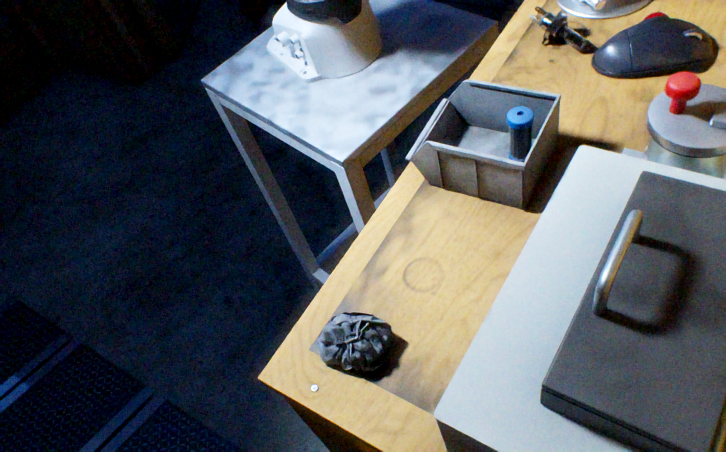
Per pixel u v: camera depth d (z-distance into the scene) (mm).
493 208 657
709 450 305
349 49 977
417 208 682
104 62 2698
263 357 1704
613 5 809
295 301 1794
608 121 694
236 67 1093
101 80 2785
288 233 1442
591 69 751
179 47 2760
